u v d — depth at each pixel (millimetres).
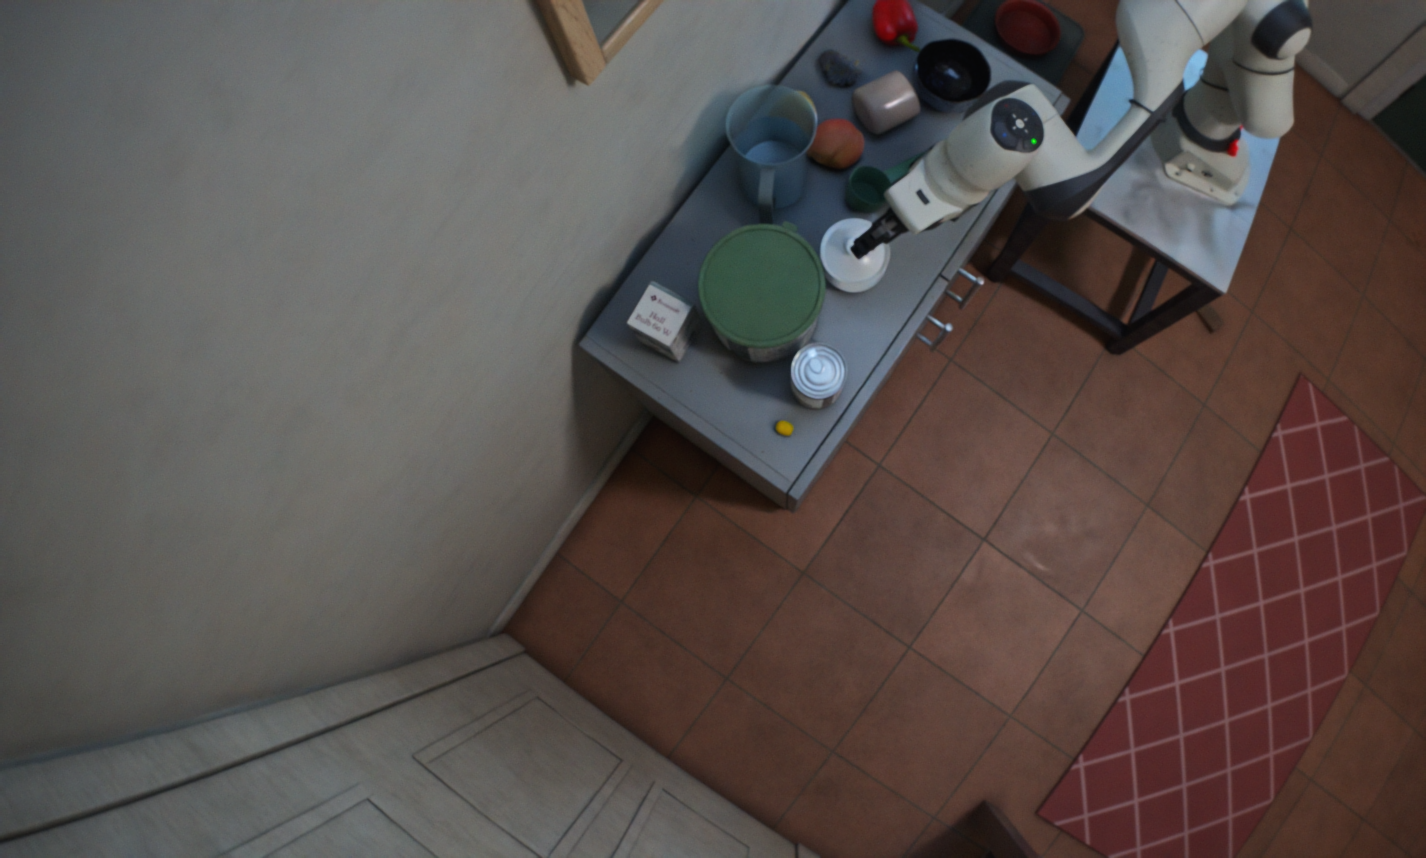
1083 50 2256
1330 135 2203
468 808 1203
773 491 1580
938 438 2151
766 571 2131
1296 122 2211
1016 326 2174
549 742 1680
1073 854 2013
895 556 2123
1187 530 2097
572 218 1097
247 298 622
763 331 1210
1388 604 2040
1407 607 2034
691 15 1003
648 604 2133
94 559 587
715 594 2130
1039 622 2089
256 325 653
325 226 663
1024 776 2046
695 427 1349
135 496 608
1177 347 2151
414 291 862
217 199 524
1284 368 2132
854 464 2152
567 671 2122
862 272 1297
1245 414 2123
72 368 468
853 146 1322
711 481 2161
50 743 608
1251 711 2026
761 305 1214
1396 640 2025
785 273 1218
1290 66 1121
